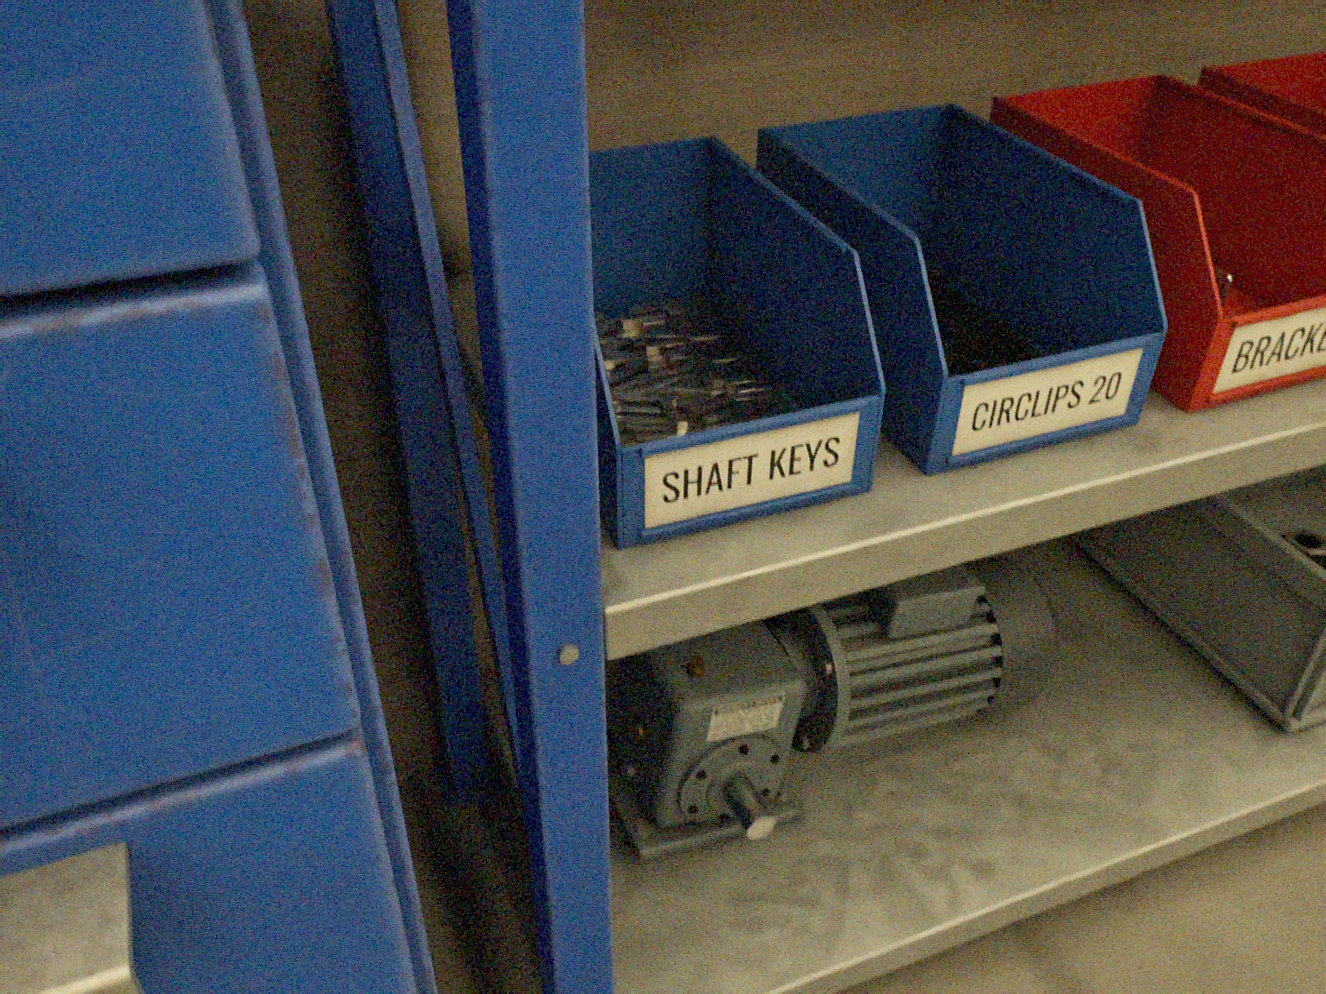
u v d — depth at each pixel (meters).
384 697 1.077
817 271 0.637
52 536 0.207
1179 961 0.994
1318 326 0.707
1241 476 0.695
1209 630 1.106
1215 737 1.041
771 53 0.862
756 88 0.873
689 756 0.870
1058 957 0.996
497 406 0.481
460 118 0.426
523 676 0.572
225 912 0.278
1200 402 0.704
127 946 0.233
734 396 0.682
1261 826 1.109
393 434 0.910
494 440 0.505
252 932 0.286
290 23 0.728
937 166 0.818
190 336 0.196
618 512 0.579
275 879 0.278
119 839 0.253
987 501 0.631
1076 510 0.652
